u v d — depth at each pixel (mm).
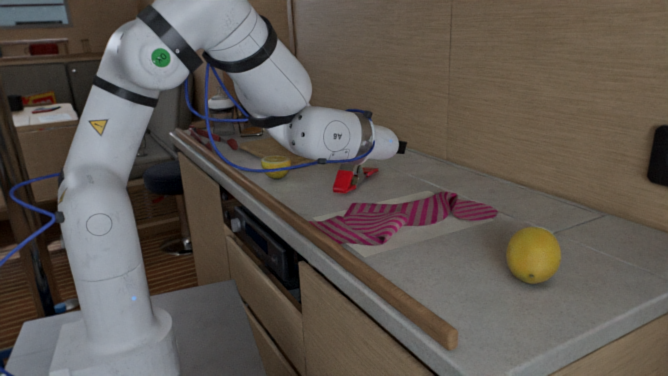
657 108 705
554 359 491
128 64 547
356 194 922
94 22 3916
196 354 730
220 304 854
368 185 967
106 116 663
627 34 720
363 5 1274
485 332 517
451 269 644
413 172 1035
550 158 875
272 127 722
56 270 2679
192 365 707
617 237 714
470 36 980
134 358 615
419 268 649
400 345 625
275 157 1032
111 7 3939
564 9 797
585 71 787
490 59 947
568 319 533
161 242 2961
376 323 669
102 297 599
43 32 3788
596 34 760
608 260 652
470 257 673
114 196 585
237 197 995
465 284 607
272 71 615
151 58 546
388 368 616
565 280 608
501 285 602
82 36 3906
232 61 599
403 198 892
